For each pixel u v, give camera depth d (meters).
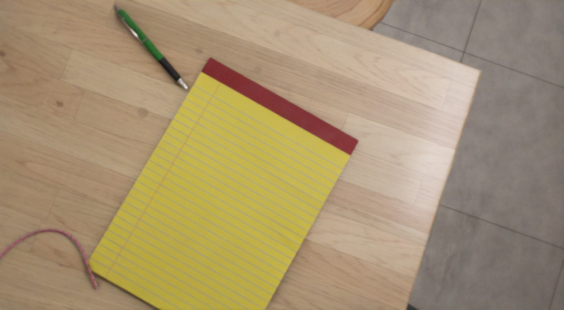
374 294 1.325
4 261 1.303
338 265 1.329
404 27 2.165
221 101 1.347
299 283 1.322
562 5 2.196
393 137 1.362
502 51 2.170
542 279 2.094
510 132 2.141
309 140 1.346
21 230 1.310
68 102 1.342
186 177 1.327
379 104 1.368
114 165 1.332
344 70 1.373
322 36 1.379
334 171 1.341
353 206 1.343
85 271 1.307
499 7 2.186
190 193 1.324
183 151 1.333
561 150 2.142
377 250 1.335
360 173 1.351
